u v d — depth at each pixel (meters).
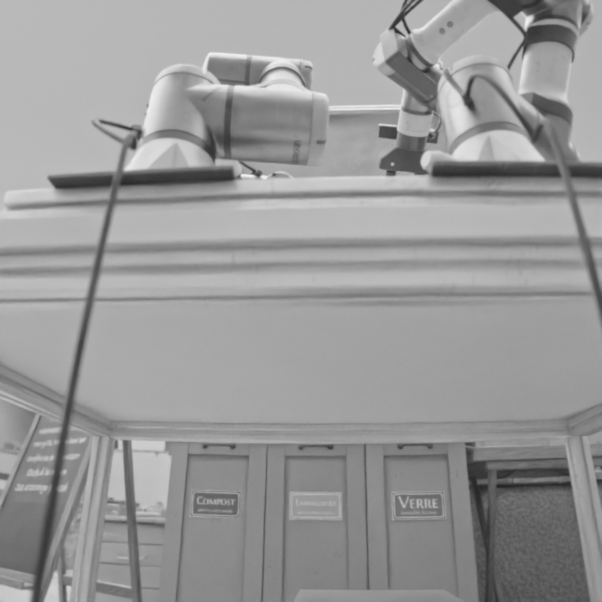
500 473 1.900
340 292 0.402
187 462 1.675
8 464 8.765
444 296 0.412
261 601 1.472
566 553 1.850
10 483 1.810
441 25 0.684
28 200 0.453
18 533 1.604
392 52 0.720
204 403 0.947
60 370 0.765
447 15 0.674
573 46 0.626
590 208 0.402
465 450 1.726
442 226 0.401
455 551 1.492
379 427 1.102
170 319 0.562
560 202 0.420
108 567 2.332
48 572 1.391
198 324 0.575
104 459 1.101
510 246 0.401
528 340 0.613
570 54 0.629
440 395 0.870
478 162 0.425
